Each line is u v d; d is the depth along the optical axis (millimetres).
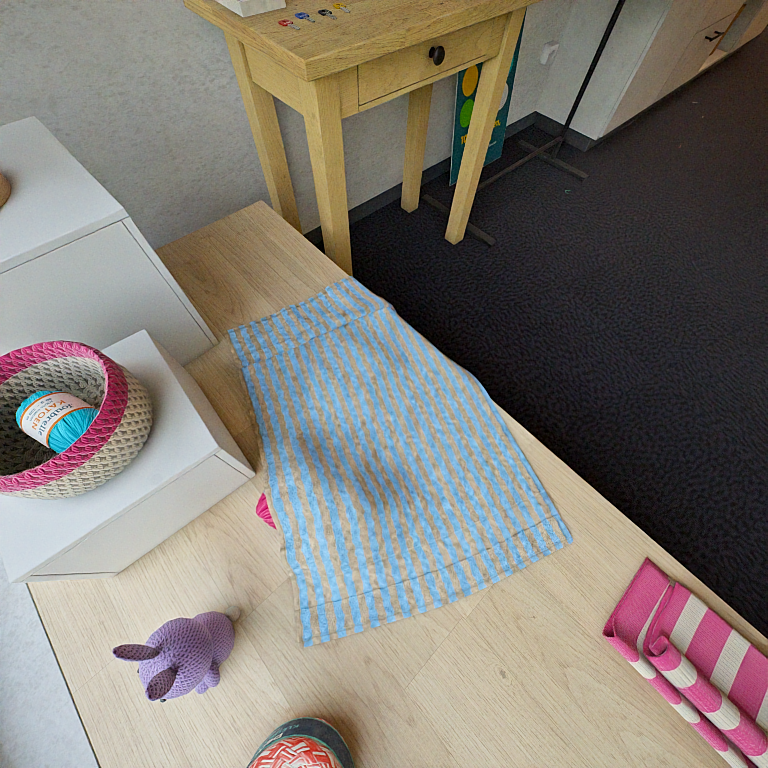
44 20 641
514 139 1948
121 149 840
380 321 731
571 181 1777
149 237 1016
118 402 374
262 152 983
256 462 585
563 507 569
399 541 521
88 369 439
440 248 1503
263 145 954
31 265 401
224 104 923
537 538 541
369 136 1310
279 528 486
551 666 469
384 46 654
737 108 2229
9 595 484
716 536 983
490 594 506
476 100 1071
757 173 1878
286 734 381
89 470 364
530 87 1793
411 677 458
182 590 494
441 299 1365
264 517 493
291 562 472
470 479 581
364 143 1316
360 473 548
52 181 448
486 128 1117
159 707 434
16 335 436
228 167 1037
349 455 573
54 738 418
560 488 583
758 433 1141
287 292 765
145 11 718
